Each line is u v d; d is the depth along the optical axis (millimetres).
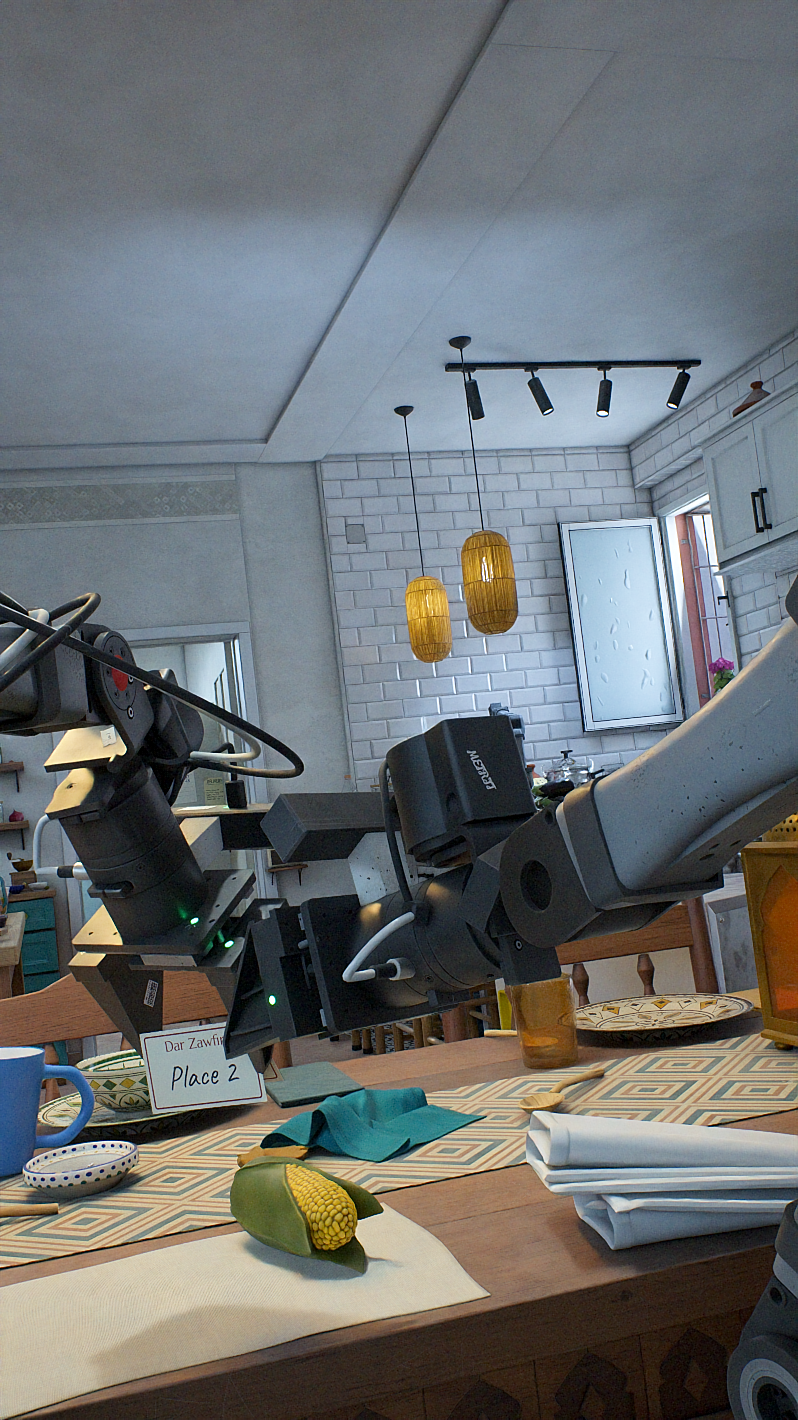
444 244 4378
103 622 6398
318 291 4704
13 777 6205
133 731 731
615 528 7122
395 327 5073
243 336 5048
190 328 4909
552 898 581
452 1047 1608
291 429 6222
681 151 3972
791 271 5030
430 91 3481
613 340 5573
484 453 7056
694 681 7095
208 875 818
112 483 6478
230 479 6646
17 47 3087
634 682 7071
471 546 5217
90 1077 1351
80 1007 1641
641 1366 839
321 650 6725
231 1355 735
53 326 4743
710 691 7150
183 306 4699
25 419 5715
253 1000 742
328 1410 730
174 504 6554
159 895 766
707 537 7723
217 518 6607
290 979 695
